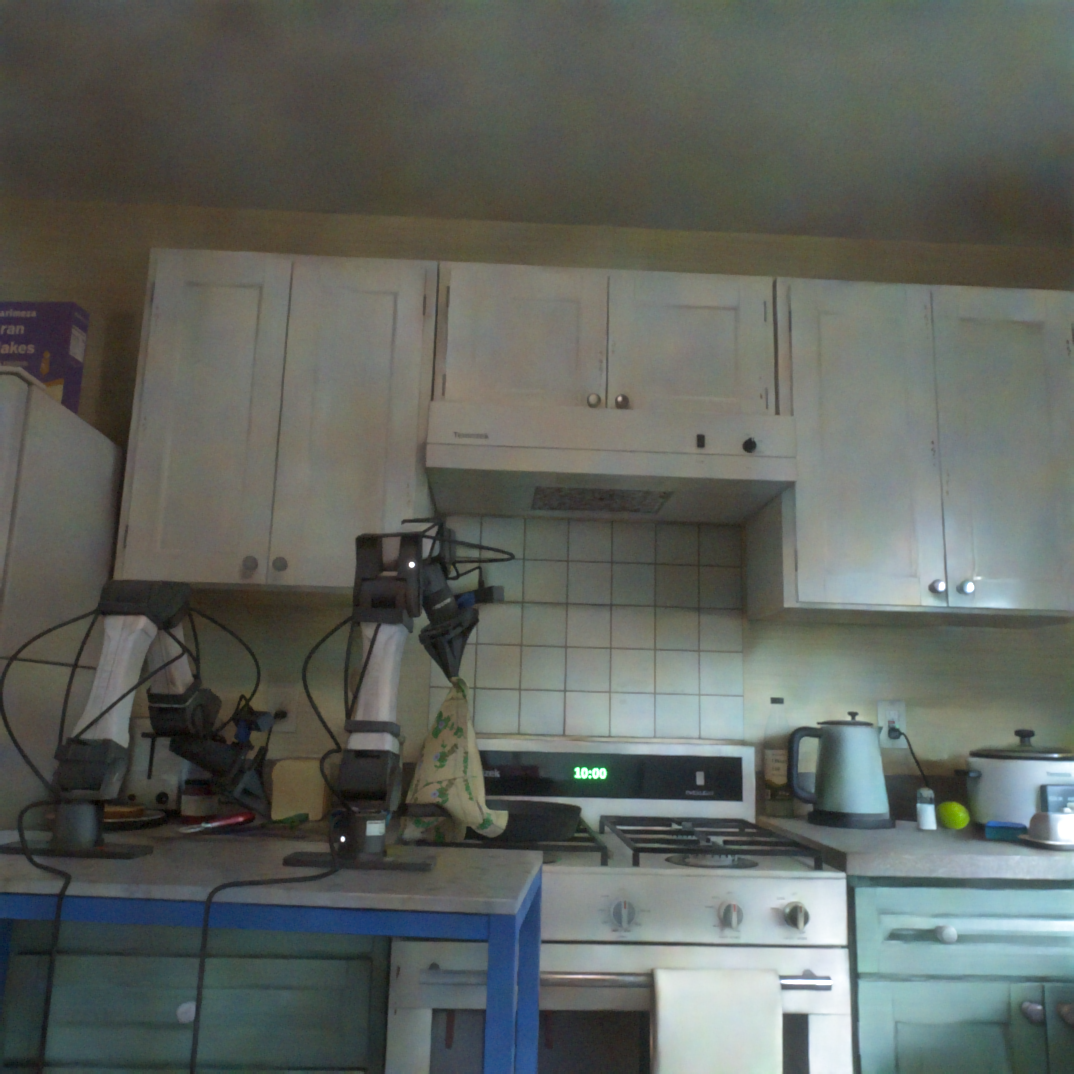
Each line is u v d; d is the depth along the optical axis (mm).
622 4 1744
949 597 2059
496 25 1806
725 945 1622
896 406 2141
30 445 1690
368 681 1366
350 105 2057
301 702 2266
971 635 2374
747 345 2147
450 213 2491
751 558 2333
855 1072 1626
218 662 2275
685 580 2359
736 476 1952
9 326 2025
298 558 2008
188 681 1624
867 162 2214
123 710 1417
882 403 2137
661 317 2154
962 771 2073
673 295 2161
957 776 2287
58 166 2323
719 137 2135
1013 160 2191
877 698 2333
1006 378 2163
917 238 2554
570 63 1906
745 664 2334
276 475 2039
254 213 2496
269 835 1644
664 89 1977
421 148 2207
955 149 2155
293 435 2058
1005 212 2413
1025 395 2157
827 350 2160
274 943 1604
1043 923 1675
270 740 2246
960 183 2289
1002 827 1879
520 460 1937
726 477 1951
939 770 2307
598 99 2015
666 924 1588
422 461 2080
